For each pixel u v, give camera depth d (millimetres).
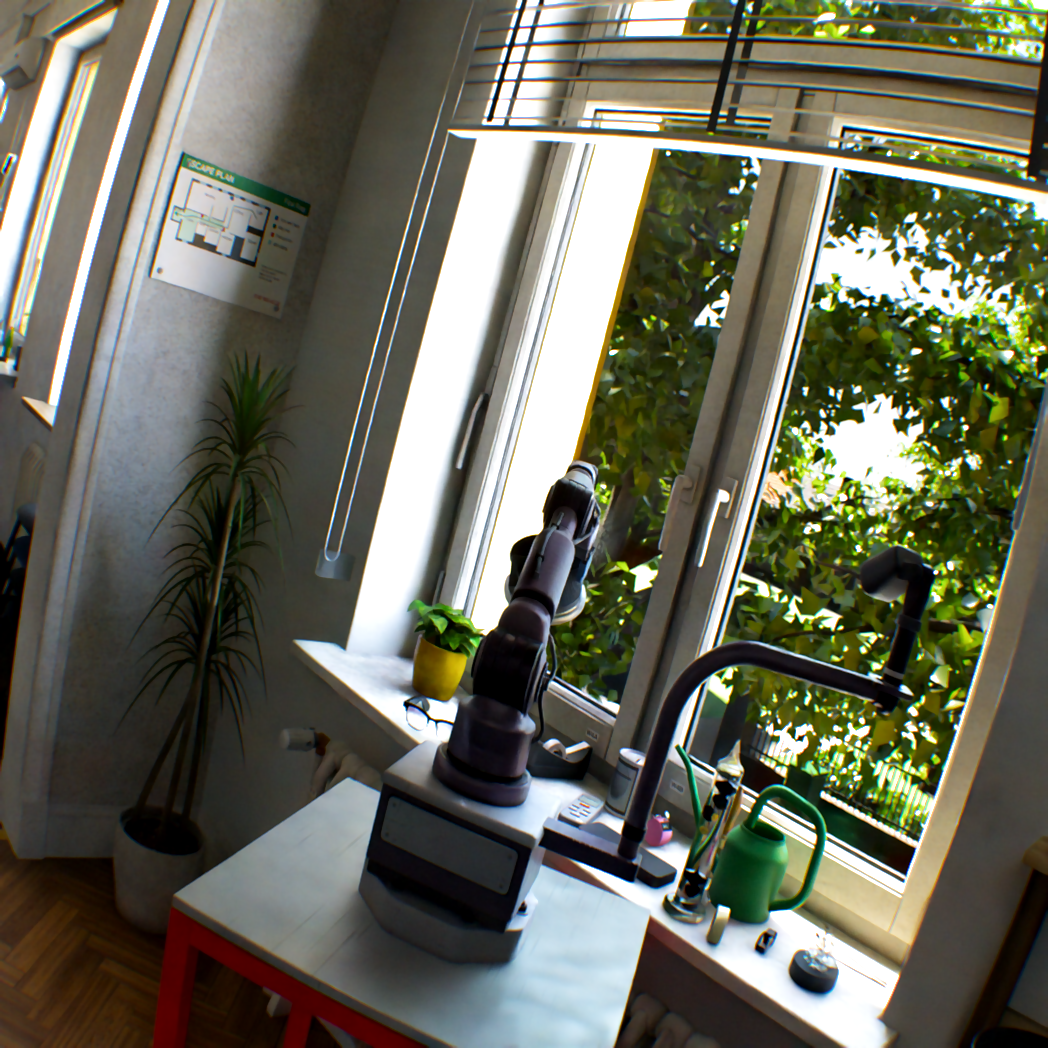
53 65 5770
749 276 1921
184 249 2335
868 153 1442
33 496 3929
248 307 2512
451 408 2396
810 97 1877
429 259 2304
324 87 2498
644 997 1519
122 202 2237
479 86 2262
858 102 1770
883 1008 1353
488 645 1185
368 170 2548
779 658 1136
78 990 1960
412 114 2442
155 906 2289
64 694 2386
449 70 2357
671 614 1979
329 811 1419
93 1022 1880
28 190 5915
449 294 2302
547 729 2183
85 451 2269
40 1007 1835
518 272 2411
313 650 2251
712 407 1952
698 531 1967
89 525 2341
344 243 2578
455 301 2320
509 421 2389
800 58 1876
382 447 2338
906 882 1537
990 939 1217
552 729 2173
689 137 1706
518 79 2074
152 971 2165
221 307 2465
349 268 2543
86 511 2303
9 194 5852
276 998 2199
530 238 2396
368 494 2354
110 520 2382
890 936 1555
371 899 1183
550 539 1329
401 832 1157
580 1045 1033
